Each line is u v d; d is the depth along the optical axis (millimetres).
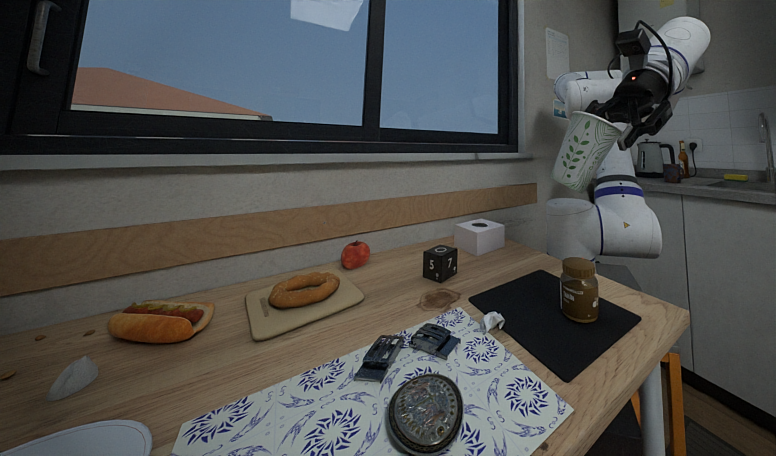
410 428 293
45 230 504
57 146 544
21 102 525
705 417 1054
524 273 695
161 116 637
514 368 390
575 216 835
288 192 733
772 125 1410
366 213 842
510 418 318
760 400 986
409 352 420
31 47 515
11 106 517
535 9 1454
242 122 722
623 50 463
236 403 335
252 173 691
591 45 1788
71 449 271
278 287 547
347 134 878
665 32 521
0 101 510
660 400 512
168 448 286
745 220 1050
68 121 556
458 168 1074
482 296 578
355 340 448
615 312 523
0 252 471
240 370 387
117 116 595
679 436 603
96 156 529
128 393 350
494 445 288
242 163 659
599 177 956
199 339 449
